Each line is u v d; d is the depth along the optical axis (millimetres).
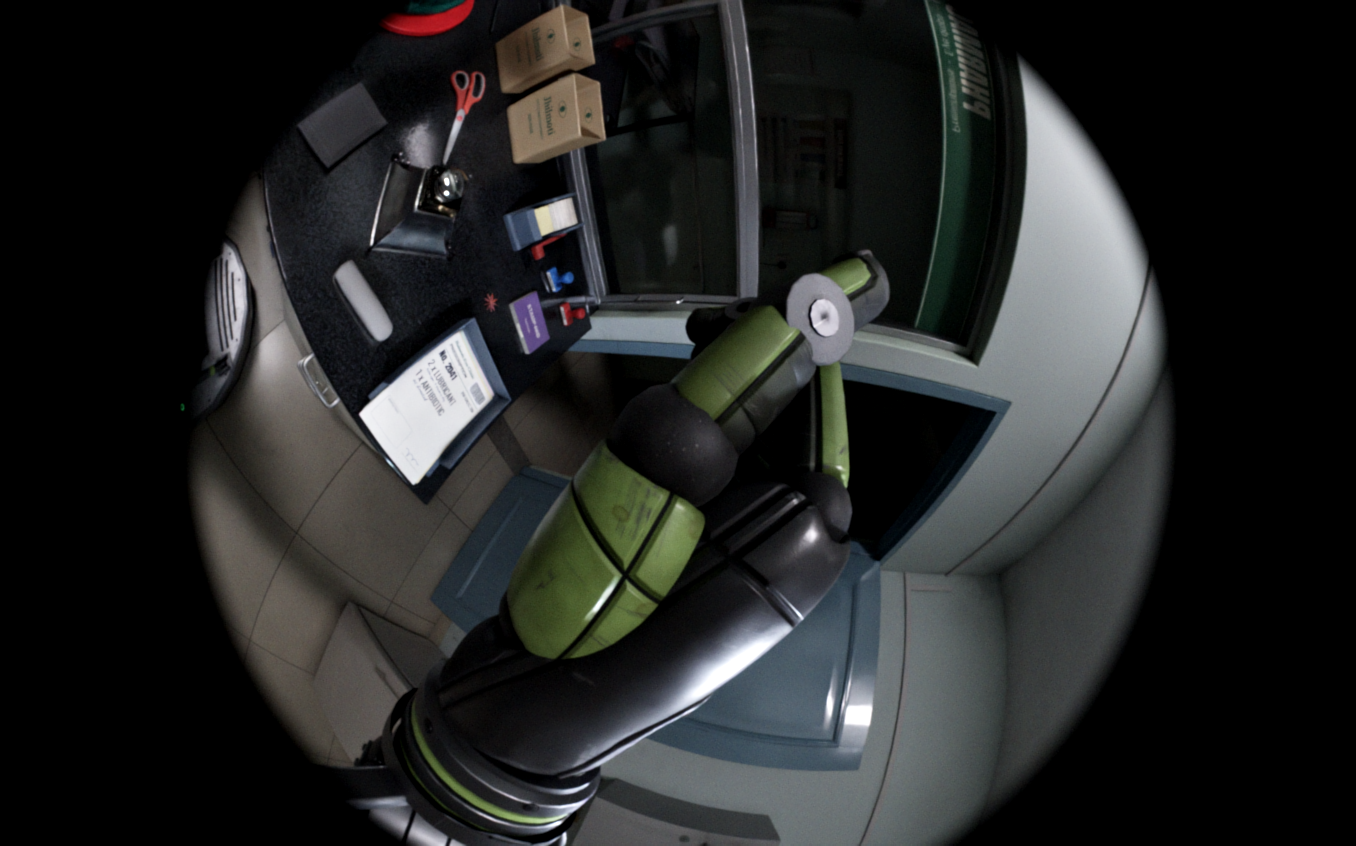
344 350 212
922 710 616
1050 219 171
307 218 95
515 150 354
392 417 292
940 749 427
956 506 755
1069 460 412
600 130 371
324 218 120
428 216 236
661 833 340
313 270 135
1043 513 585
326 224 127
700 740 677
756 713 735
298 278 117
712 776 628
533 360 585
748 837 307
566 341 679
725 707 768
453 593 1095
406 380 307
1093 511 357
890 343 547
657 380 2681
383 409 277
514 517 1459
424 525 1075
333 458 623
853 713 650
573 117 304
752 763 585
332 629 470
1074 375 306
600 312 772
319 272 145
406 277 277
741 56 268
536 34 166
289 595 314
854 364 608
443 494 1193
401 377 298
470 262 378
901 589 1073
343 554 629
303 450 487
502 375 510
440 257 318
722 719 736
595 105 334
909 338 551
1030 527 654
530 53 199
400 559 920
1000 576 902
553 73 257
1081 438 353
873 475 3523
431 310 335
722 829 358
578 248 637
